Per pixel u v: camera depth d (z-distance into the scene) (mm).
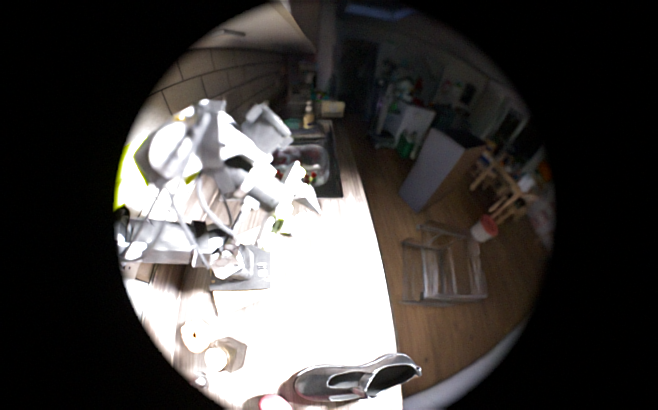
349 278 370
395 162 2343
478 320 963
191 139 91
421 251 1413
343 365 241
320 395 176
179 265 294
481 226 1432
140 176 73
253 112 134
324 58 1291
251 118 137
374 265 395
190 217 358
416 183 1558
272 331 275
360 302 335
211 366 150
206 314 265
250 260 335
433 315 1038
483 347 785
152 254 121
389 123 2733
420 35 1739
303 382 195
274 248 198
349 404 186
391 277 1245
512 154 3228
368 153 2415
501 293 1106
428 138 1206
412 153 2447
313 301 329
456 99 3165
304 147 758
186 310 254
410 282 1222
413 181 1586
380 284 365
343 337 284
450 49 1822
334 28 989
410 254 1390
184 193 337
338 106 957
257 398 172
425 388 654
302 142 767
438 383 663
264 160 170
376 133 2343
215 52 297
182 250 159
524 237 1665
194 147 84
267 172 202
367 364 237
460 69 2378
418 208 1660
